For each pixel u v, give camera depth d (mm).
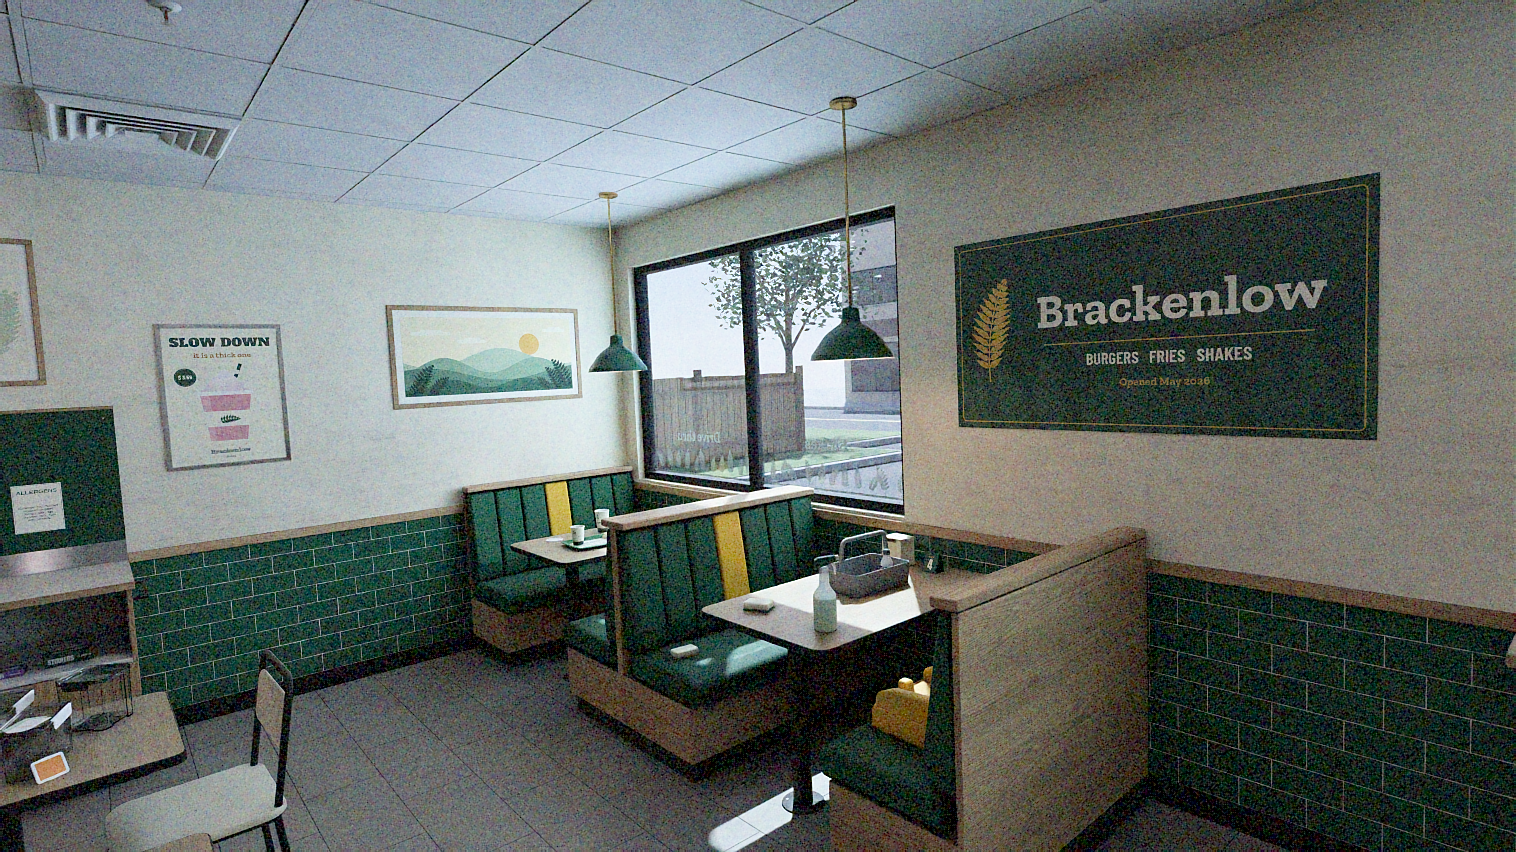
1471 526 2218
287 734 2318
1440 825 2316
